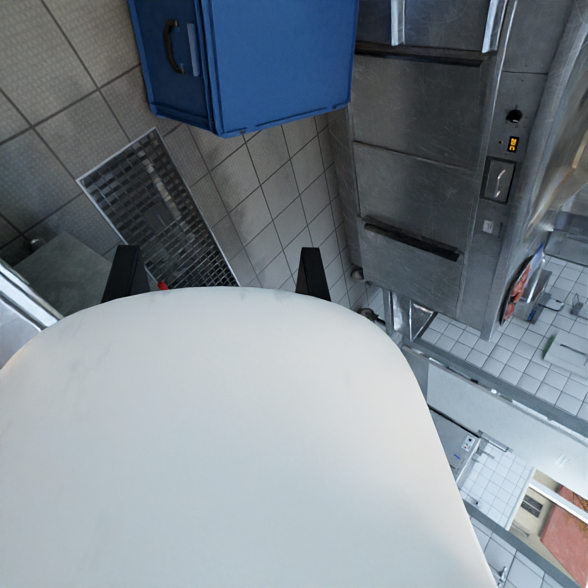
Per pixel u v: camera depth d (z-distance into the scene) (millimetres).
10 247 1117
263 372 52
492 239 1671
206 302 60
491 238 1671
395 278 2315
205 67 1012
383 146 1721
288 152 1780
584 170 1859
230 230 1702
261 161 1679
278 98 1194
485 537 3036
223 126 1074
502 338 3951
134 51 1153
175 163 1385
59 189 1148
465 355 3920
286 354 55
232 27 996
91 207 1234
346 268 2639
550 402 3509
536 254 2071
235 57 1033
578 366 3519
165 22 1051
